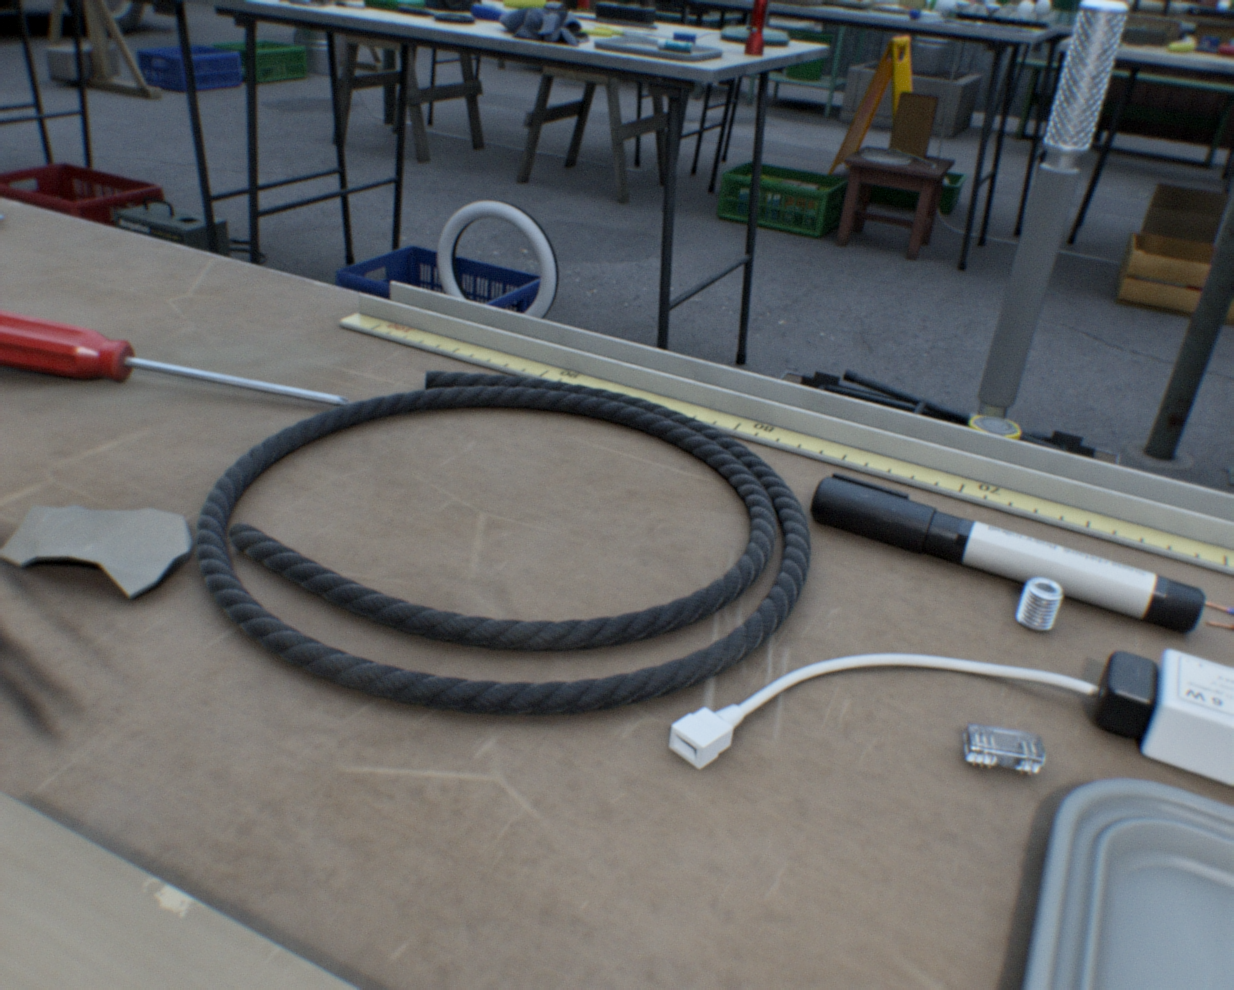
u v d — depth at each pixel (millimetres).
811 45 2336
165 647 315
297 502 395
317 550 368
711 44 2165
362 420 454
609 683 302
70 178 3164
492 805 271
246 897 240
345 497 402
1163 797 277
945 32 3275
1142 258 3305
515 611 346
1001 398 1732
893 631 354
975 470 452
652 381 505
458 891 246
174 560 342
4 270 591
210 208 2557
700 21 3623
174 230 2708
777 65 2084
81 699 292
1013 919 253
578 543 387
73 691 295
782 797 282
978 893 259
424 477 421
